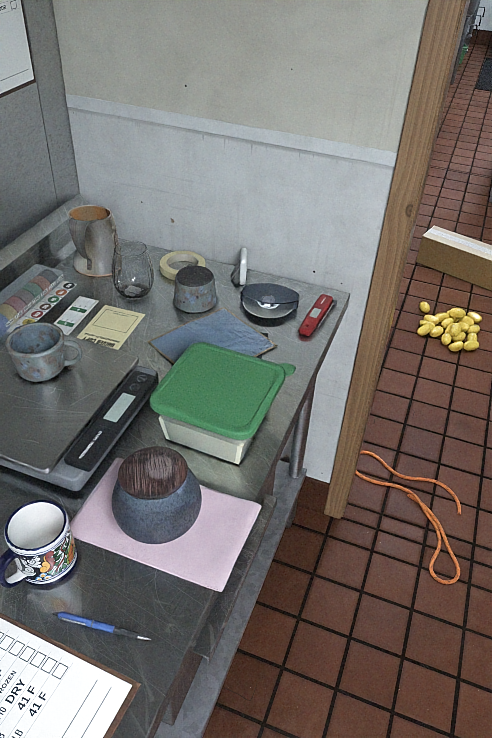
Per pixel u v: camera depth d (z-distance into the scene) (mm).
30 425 1040
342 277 1510
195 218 1560
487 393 2571
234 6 1224
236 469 1056
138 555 922
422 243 3263
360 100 1246
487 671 1706
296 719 1594
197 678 1401
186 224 1581
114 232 1465
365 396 1698
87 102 1467
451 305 3052
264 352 1297
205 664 1425
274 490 1811
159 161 1498
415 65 1163
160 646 823
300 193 1416
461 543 2015
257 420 1000
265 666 1693
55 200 1550
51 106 1441
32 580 869
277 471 1865
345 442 1835
